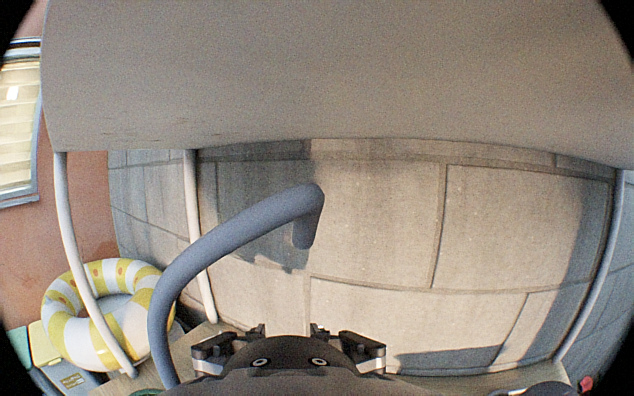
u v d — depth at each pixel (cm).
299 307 36.5
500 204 22.3
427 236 27.1
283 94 10.2
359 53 5.8
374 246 30.1
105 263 44.0
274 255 36.9
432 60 5.5
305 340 8.4
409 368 30.0
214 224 42.1
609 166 9.8
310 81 8.4
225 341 12.6
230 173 38.5
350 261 31.8
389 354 30.9
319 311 35.0
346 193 30.8
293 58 6.2
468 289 25.0
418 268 27.9
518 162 20.8
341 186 30.9
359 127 19.9
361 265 31.2
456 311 25.8
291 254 35.5
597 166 12.3
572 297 15.0
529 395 7.2
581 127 5.4
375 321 31.2
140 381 19.2
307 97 10.8
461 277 25.3
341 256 32.2
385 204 28.9
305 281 35.7
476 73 5.5
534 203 19.8
